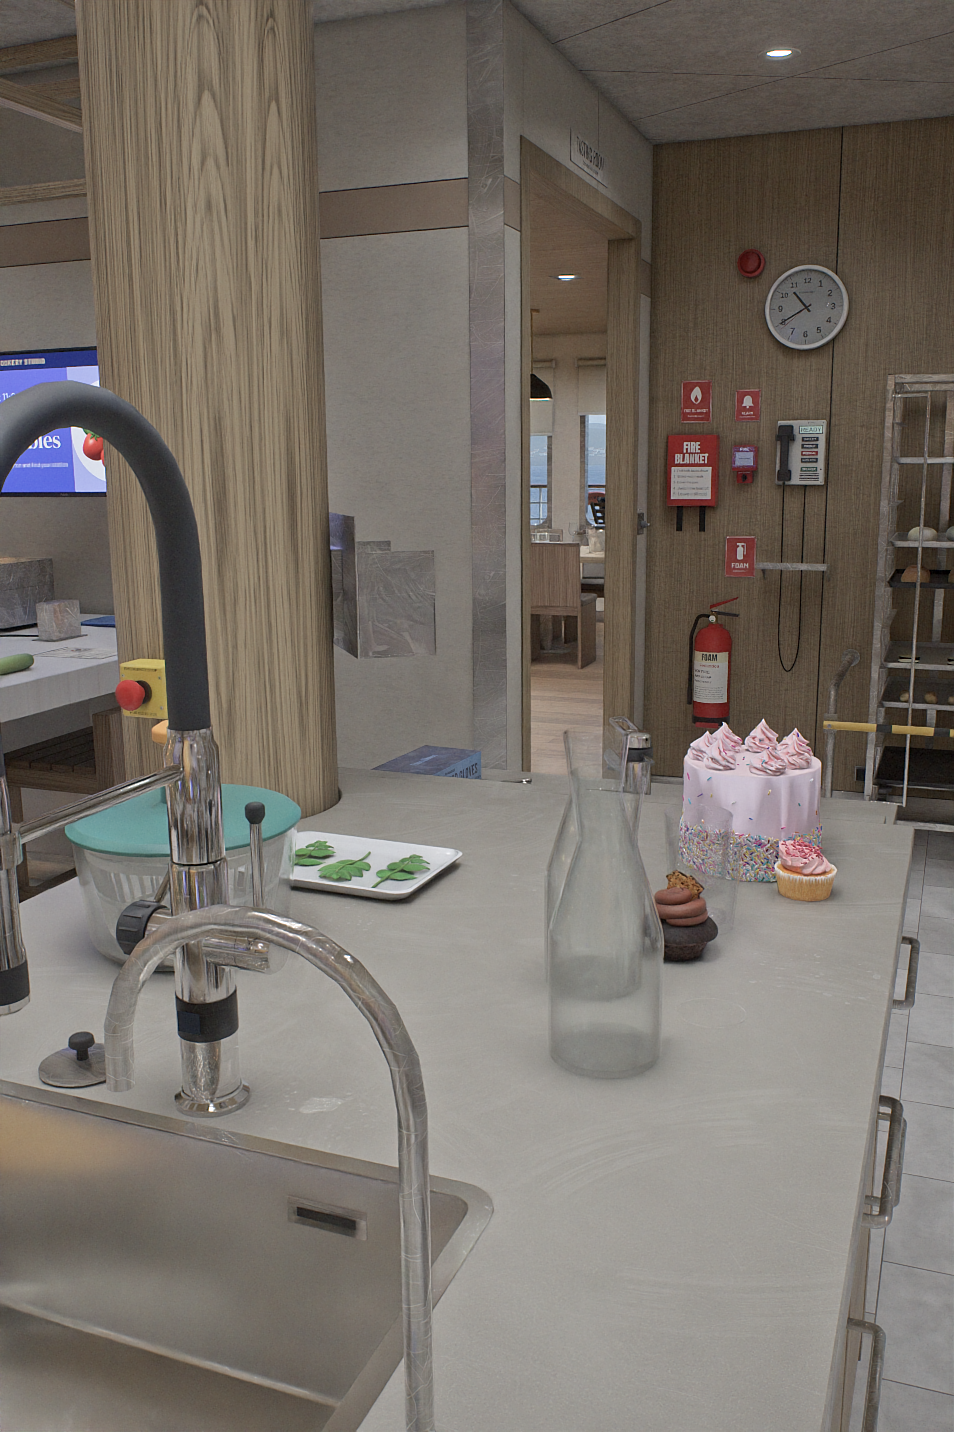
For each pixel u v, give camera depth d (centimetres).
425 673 358.6
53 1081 98.3
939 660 422.6
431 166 328.6
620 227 427.5
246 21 149.9
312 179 162.8
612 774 492.3
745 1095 96.2
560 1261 76.3
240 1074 100.3
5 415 69.9
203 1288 93.4
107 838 117.4
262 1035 107.1
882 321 446.3
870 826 166.6
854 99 405.6
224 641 163.2
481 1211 81.4
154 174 151.2
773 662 485.0
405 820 171.5
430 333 337.9
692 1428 62.8
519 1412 64.0
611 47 353.5
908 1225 225.2
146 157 151.0
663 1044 104.8
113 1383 92.8
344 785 190.4
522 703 363.4
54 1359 95.4
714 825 146.0
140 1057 103.2
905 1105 267.5
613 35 343.4
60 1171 96.6
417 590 173.4
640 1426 63.0
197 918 52.6
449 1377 66.6
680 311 471.8
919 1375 187.7
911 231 437.0
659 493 488.5
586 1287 73.9
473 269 329.5
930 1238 221.3
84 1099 96.2
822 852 155.8
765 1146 89.0
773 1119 92.6
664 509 489.0
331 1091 97.4
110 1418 89.4
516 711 360.0
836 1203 82.0
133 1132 92.9
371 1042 105.7
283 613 166.2
